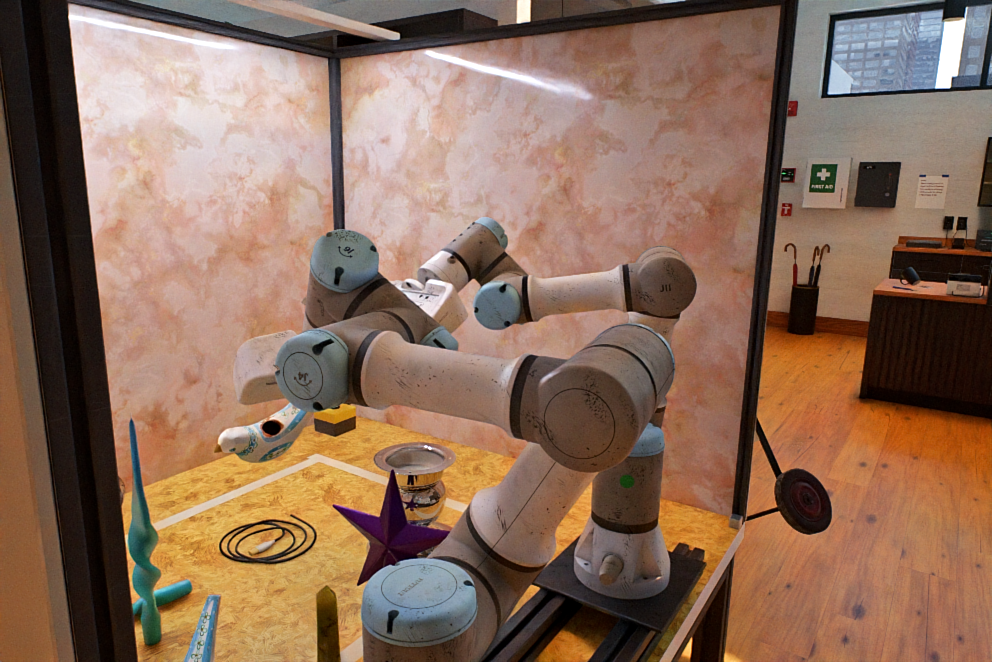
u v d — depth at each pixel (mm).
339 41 3633
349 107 1506
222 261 1336
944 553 2613
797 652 2043
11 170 189
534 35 1230
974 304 4091
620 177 1185
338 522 1137
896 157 6045
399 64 1410
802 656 2025
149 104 1177
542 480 569
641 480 848
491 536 588
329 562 1017
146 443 1252
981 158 5700
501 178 1319
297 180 1465
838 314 6522
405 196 1459
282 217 1444
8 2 182
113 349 1179
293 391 519
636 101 1147
